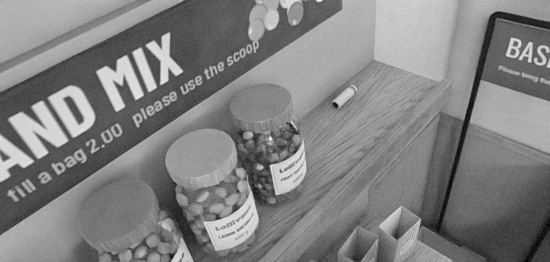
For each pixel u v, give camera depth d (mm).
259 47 550
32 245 430
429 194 1597
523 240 1380
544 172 1175
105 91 412
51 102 377
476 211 1464
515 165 1234
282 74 620
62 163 410
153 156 502
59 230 447
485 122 1232
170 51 450
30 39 367
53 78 369
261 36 544
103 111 420
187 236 553
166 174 531
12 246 413
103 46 392
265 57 568
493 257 1536
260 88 519
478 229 1509
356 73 785
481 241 1534
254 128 478
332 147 643
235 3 488
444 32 1088
